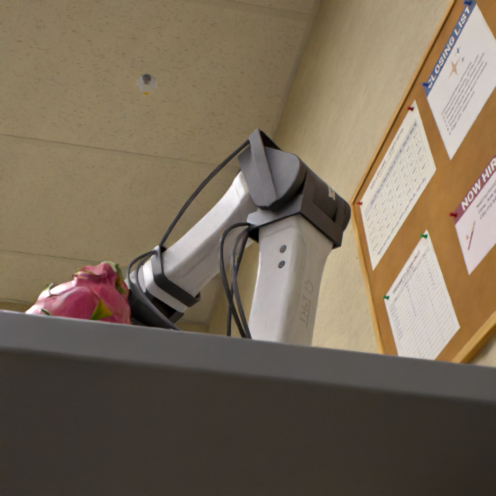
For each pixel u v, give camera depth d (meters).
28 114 2.479
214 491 0.413
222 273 0.579
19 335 0.309
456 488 0.400
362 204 1.587
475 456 0.368
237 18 2.173
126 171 2.678
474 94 1.152
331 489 0.406
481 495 0.407
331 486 0.403
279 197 0.681
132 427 0.354
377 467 0.382
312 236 0.679
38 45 2.264
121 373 0.314
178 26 2.198
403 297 1.331
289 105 2.358
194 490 0.413
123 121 2.489
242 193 0.760
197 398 0.329
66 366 0.311
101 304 0.393
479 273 1.082
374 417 0.339
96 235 2.960
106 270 0.416
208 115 2.458
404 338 1.309
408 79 1.439
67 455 0.381
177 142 2.557
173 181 2.711
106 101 2.424
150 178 2.702
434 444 0.359
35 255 3.066
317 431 0.352
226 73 2.325
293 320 0.641
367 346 1.501
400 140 1.420
